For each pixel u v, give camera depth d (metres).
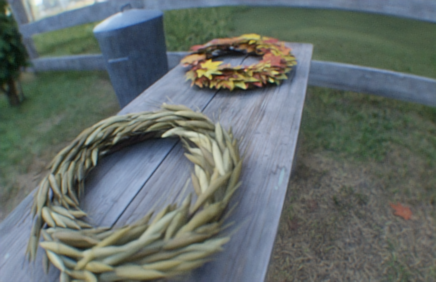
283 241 0.726
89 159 0.332
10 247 0.258
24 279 0.224
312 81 1.386
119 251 0.195
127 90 1.248
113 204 0.308
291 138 0.378
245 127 0.415
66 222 0.232
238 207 0.286
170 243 0.206
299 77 0.557
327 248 0.678
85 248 0.215
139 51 1.140
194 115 0.357
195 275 0.226
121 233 0.206
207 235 0.214
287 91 0.505
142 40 1.120
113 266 0.210
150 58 1.196
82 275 0.194
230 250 0.243
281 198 0.289
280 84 0.535
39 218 0.230
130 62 1.151
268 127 0.408
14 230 0.280
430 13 0.896
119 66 1.167
